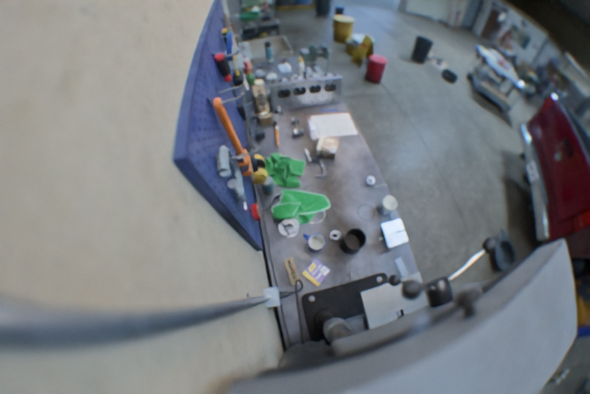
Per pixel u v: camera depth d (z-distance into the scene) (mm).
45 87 55
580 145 638
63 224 76
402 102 2750
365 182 1176
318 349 294
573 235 714
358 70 3121
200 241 297
